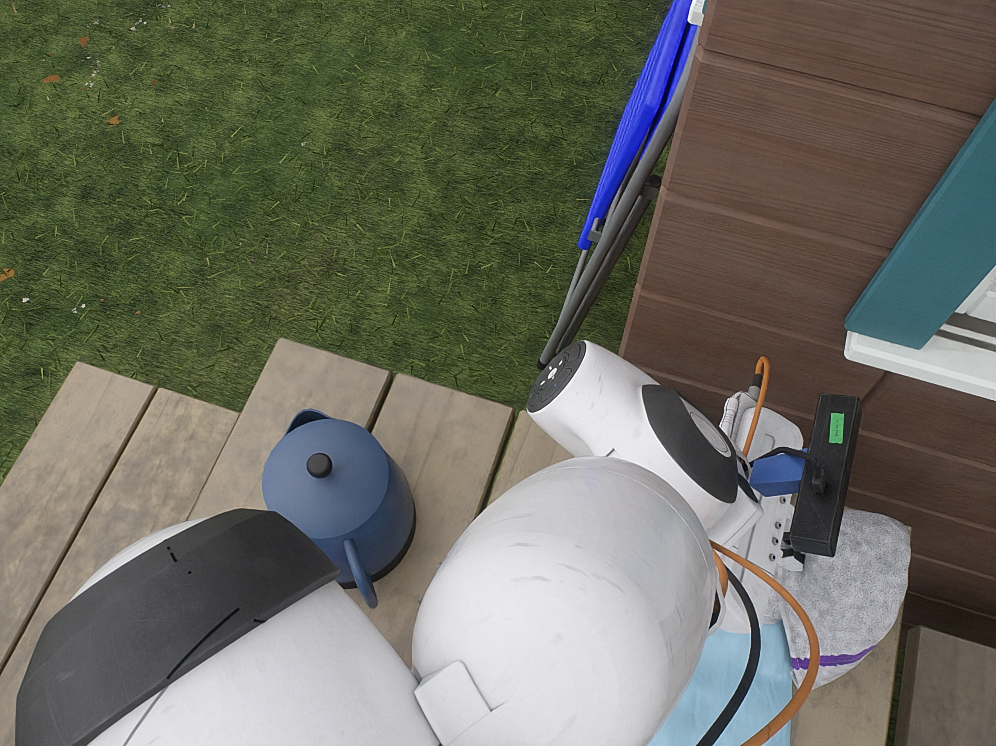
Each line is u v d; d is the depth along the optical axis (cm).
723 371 93.5
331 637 26.8
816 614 79.5
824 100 58.8
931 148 59.3
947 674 112.9
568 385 64.0
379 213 201.1
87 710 24.1
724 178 68.3
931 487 101.1
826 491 63.3
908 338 75.7
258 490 91.8
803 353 85.8
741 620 71.8
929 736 109.5
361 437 79.2
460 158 208.5
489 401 96.6
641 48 225.6
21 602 116.9
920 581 126.8
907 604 136.7
